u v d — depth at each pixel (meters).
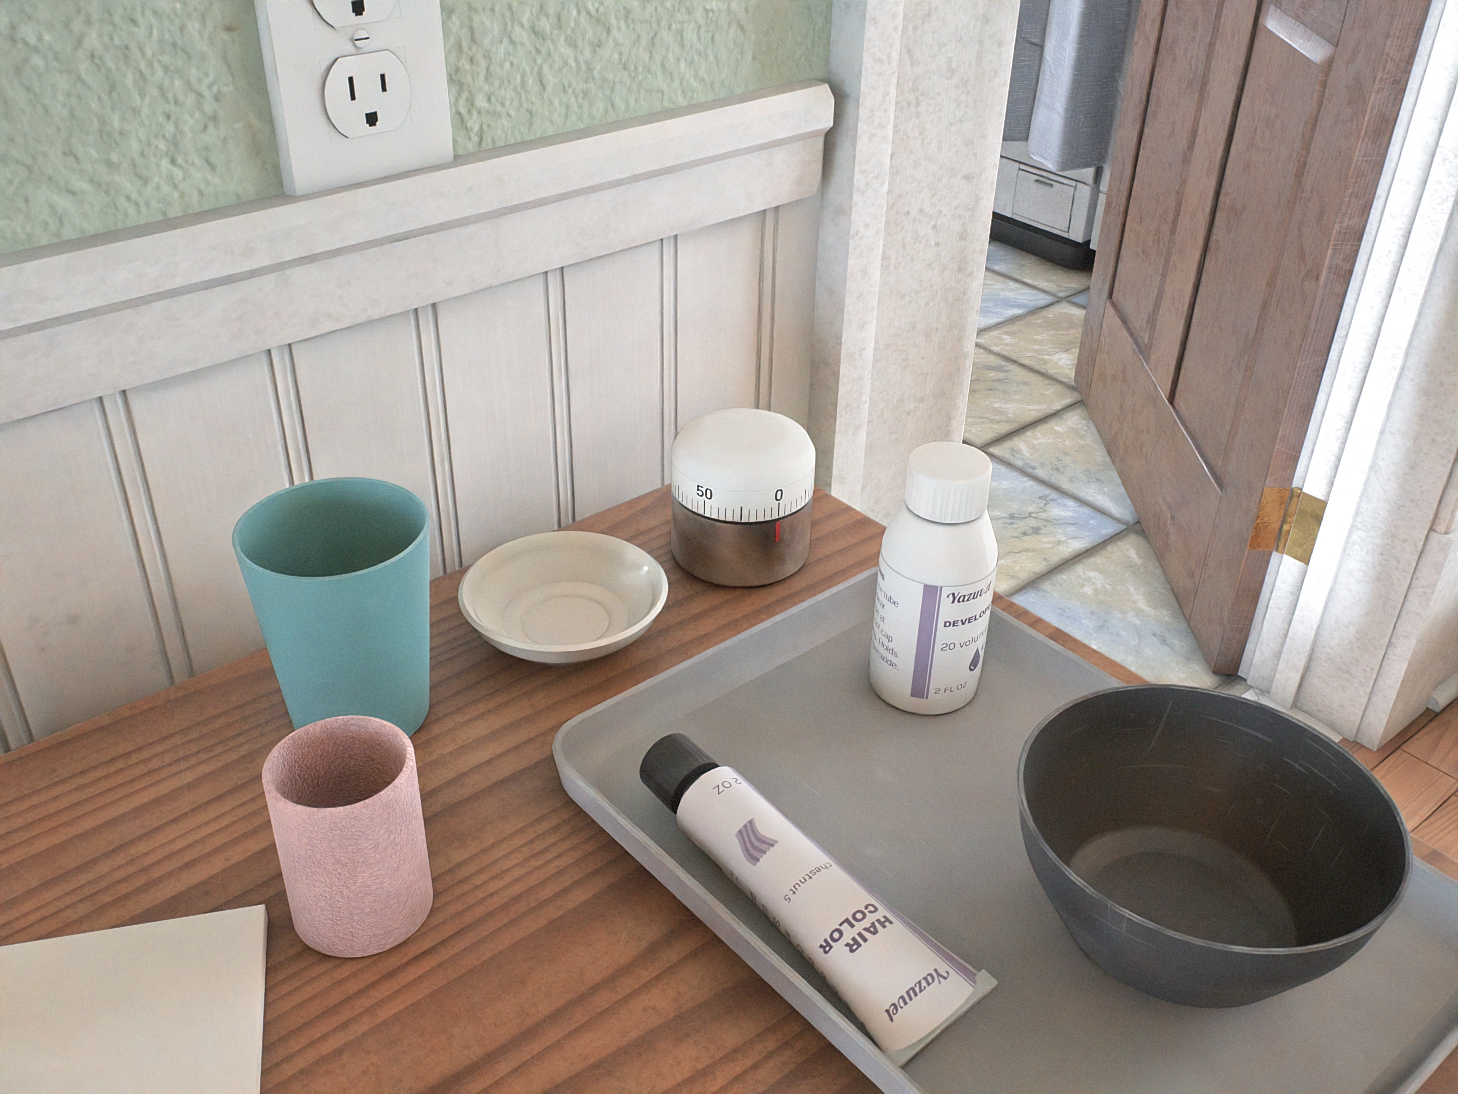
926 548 0.491
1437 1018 0.417
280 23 0.481
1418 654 1.669
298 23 0.485
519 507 0.658
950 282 0.775
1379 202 1.491
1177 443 1.985
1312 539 1.687
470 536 0.646
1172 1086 0.396
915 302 0.762
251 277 0.507
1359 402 1.568
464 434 0.617
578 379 0.647
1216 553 1.830
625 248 0.621
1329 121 1.518
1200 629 1.884
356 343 0.561
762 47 0.632
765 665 0.550
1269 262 1.675
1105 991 0.423
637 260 0.639
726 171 0.636
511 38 0.547
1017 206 3.089
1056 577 2.036
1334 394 1.601
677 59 0.604
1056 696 0.539
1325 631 1.720
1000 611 0.560
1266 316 1.692
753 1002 0.423
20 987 0.414
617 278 0.636
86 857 0.466
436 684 0.545
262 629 0.485
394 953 0.436
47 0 0.436
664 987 0.427
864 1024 0.401
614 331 0.648
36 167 0.455
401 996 0.422
